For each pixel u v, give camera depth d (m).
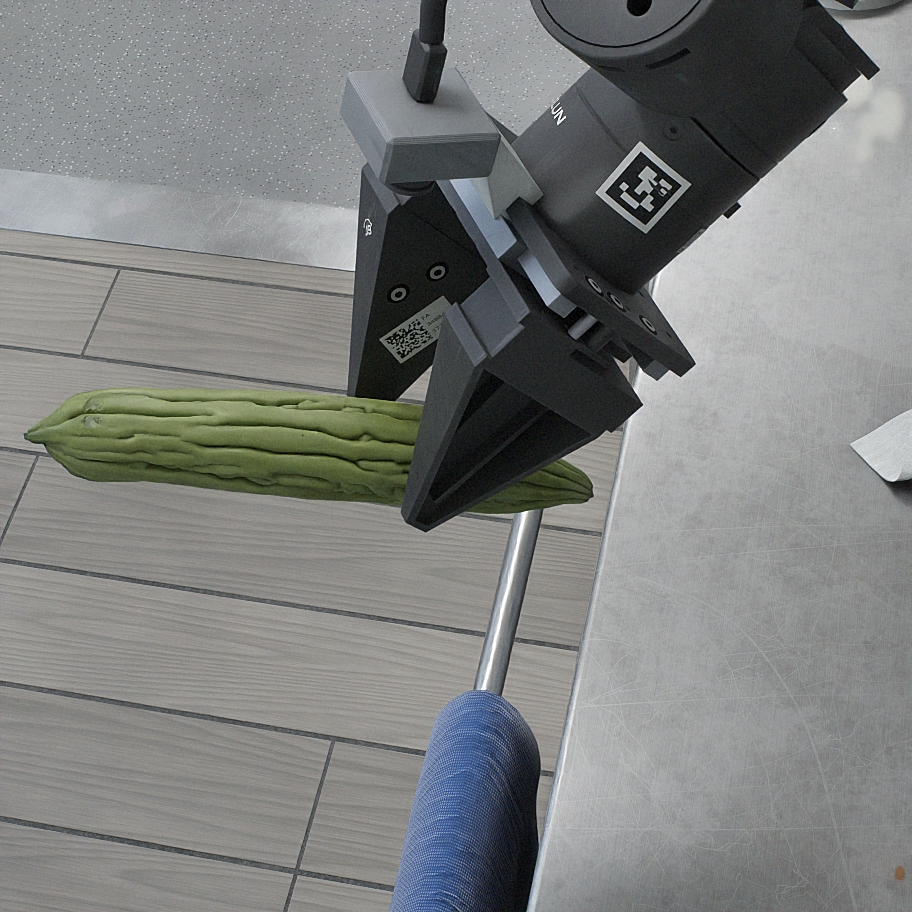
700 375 0.904
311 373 2.111
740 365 0.906
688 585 0.829
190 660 1.882
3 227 2.275
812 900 0.734
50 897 1.729
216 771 1.803
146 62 2.458
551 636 1.882
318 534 1.972
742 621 0.816
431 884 0.814
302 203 2.281
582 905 0.737
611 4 0.496
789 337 0.916
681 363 0.596
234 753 1.814
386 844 1.748
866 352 0.908
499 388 0.599
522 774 0.876
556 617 1.895
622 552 0.841
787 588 0.826
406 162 0.538
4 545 1.981
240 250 2.233
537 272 0.566
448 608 1.908
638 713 0.790
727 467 0.868
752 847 0.750
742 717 0.787
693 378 0.903
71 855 1.754
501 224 0.574
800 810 0.759
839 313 0.924
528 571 0.927
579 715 0.791
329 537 1.969
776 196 0.977
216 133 2.366
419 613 1.905
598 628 0.817
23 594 1.941
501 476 0.627
